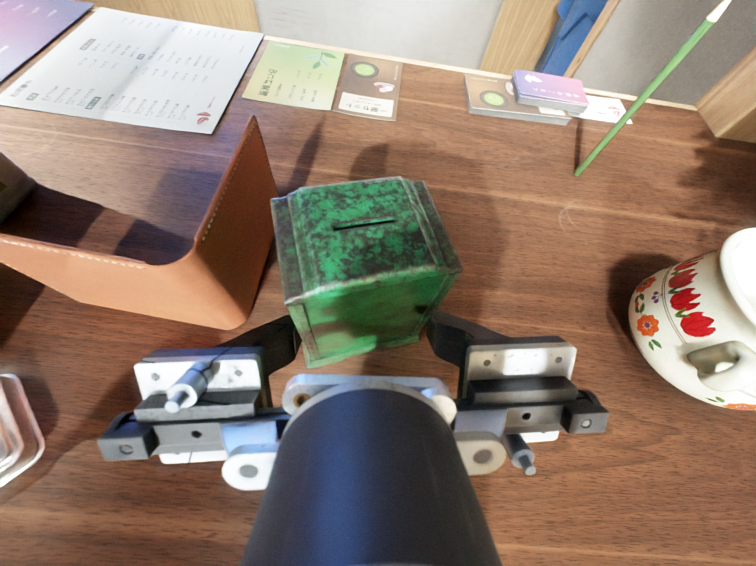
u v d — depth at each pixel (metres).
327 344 0.178
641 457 0.204
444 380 0.214
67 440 0.174
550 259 0.275
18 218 0.237
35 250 0.139
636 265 0.283
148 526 0.161
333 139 0.319
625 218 0.311
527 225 0.292
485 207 0.297
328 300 0.123
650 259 0.289
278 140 0.310
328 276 0.113
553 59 1.375
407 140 0.332
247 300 0.212
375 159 0.312
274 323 0.167
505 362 0.115
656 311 0.207
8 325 0.200
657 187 0.341
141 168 0.273
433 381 0.098
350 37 1.736
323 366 0.209
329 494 0.055
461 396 0.124
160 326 0.210
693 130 0.405
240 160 0.177
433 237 0.130
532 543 0.175
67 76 0.319
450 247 0.131
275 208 0.131
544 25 1.539
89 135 0.285
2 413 0.167
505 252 0.274
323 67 0.379
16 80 0.309
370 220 0.129
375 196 0.135
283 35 1.753
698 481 0.201
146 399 0.106
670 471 0.202
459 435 0.094
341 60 0.389
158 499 0.166
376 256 0.120
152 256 0.234
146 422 0.103
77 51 0.339
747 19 0.451
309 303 0.121
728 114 0.393
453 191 0.303
